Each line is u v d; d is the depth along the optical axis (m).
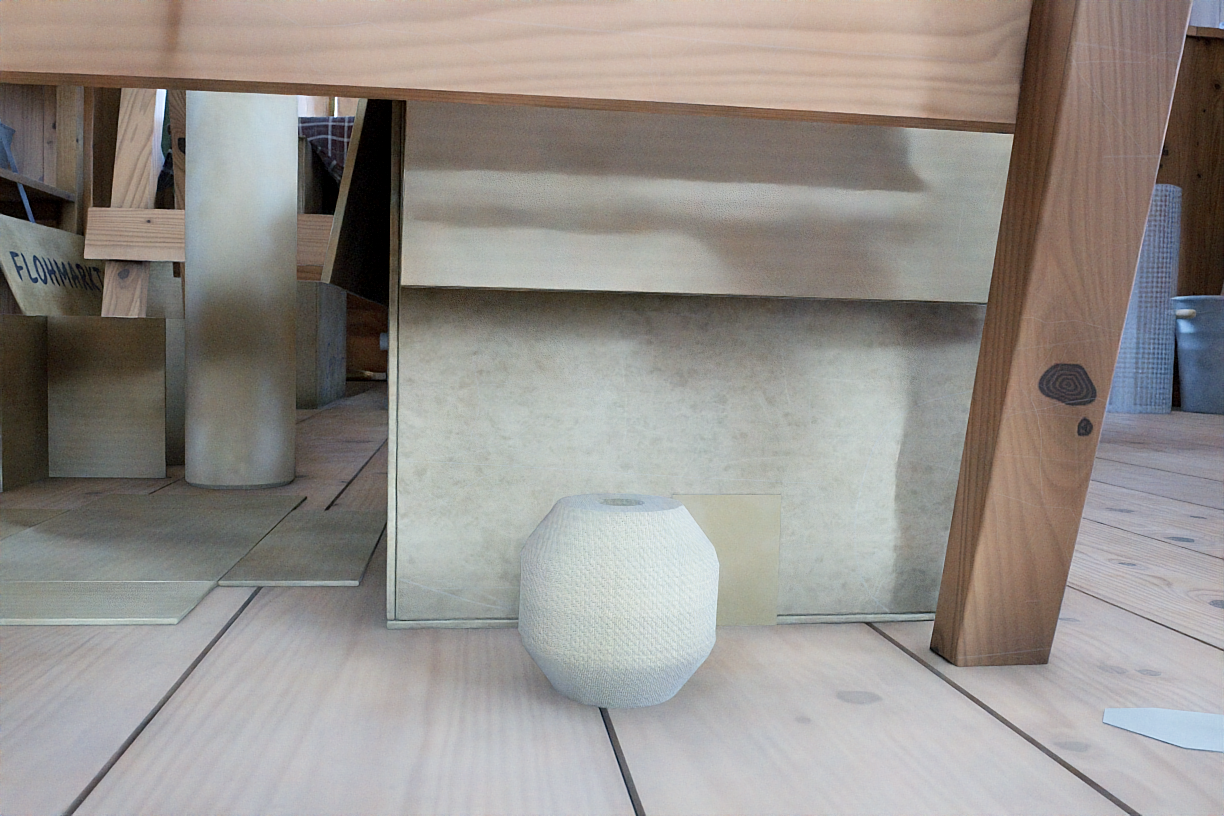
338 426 1.454
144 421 0.892
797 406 0.466
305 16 0.332
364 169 0.468
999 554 0.397
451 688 0.374
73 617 0.441
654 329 0.455
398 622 0.448
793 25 0.352
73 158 2.036
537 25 0.342
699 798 0.288
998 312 0.382
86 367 0.882
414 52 0.339
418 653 0.414
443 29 0.338
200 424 0.837
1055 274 0.361
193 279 0.834
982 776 0.306
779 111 0.364
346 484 0.885
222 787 0.286
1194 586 0.564
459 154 0.418
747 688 0.382
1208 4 2.652
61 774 0.290
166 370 0.980
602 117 0.429
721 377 0.460
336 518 0.702
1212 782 0.302
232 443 0.835
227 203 0.822
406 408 0.443
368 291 0.592
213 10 0.328
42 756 0.302
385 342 3.061
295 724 0.334
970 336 0.475
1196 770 0.311
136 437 0.892
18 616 0.440
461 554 0.450
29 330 0.840
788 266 0.430
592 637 0.344
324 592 0.509
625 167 0.427
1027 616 0.408
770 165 0.436
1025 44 0.364
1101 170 0.351
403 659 0.406
